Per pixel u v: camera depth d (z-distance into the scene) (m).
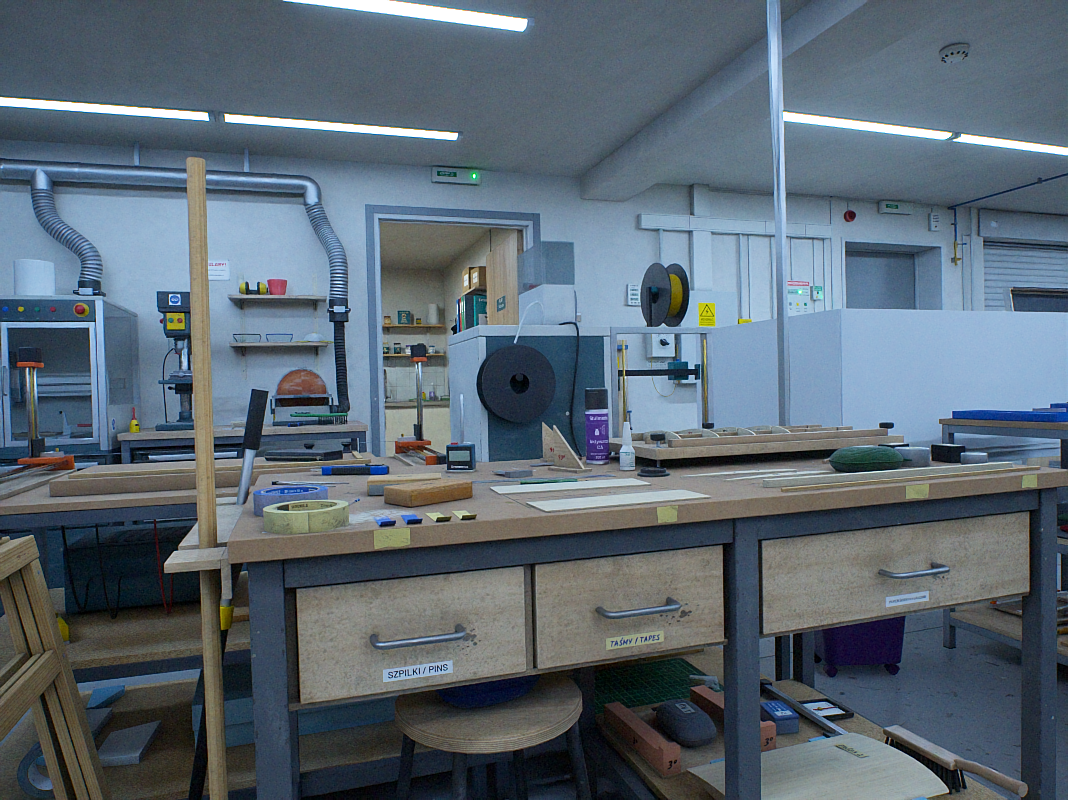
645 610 0.983
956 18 2.696
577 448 1.971
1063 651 2.244
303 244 4.162
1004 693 2.261
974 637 2.764
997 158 4.445
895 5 2.332
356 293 4.259
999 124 3.844
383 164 4.298
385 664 0.913
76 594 1.771
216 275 4.017
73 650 1.529
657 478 1.293
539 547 0.968
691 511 1.016
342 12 2.566
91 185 3.821
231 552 0.830
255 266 4.083
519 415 1.862
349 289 4.246
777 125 1.981
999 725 2.052
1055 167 4.653
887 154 4.335
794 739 1.580
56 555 3.124
